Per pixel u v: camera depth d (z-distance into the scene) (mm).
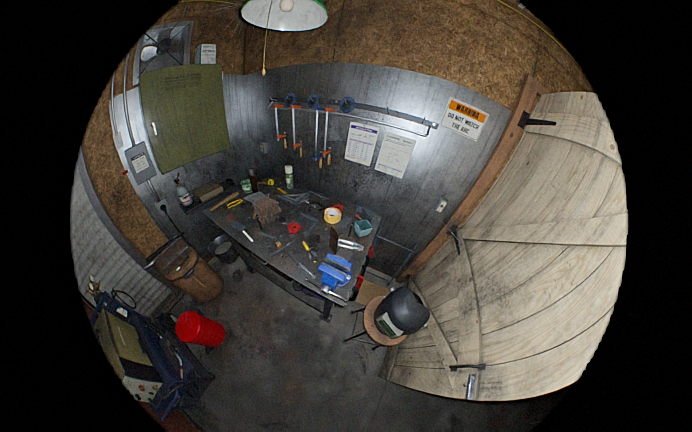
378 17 392
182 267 757
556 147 227
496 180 680
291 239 792
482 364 270
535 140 348
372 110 771
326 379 835
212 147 826
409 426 527
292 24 324
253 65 783
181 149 612
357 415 626
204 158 964
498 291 403
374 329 705
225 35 450
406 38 440
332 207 1071
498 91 407
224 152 1128
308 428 496
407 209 1093
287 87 851
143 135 391
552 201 258
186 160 678
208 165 1029
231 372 680
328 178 1230
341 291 617
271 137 1198
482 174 681
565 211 196
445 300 730
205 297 1009
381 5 328
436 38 380
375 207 1210
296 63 714
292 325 1125
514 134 466
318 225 917
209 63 475
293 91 860
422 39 413
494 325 339
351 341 1107
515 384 123
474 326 415
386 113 752
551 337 114
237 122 1097
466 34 289
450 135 679
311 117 950
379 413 642
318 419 570
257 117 1112
